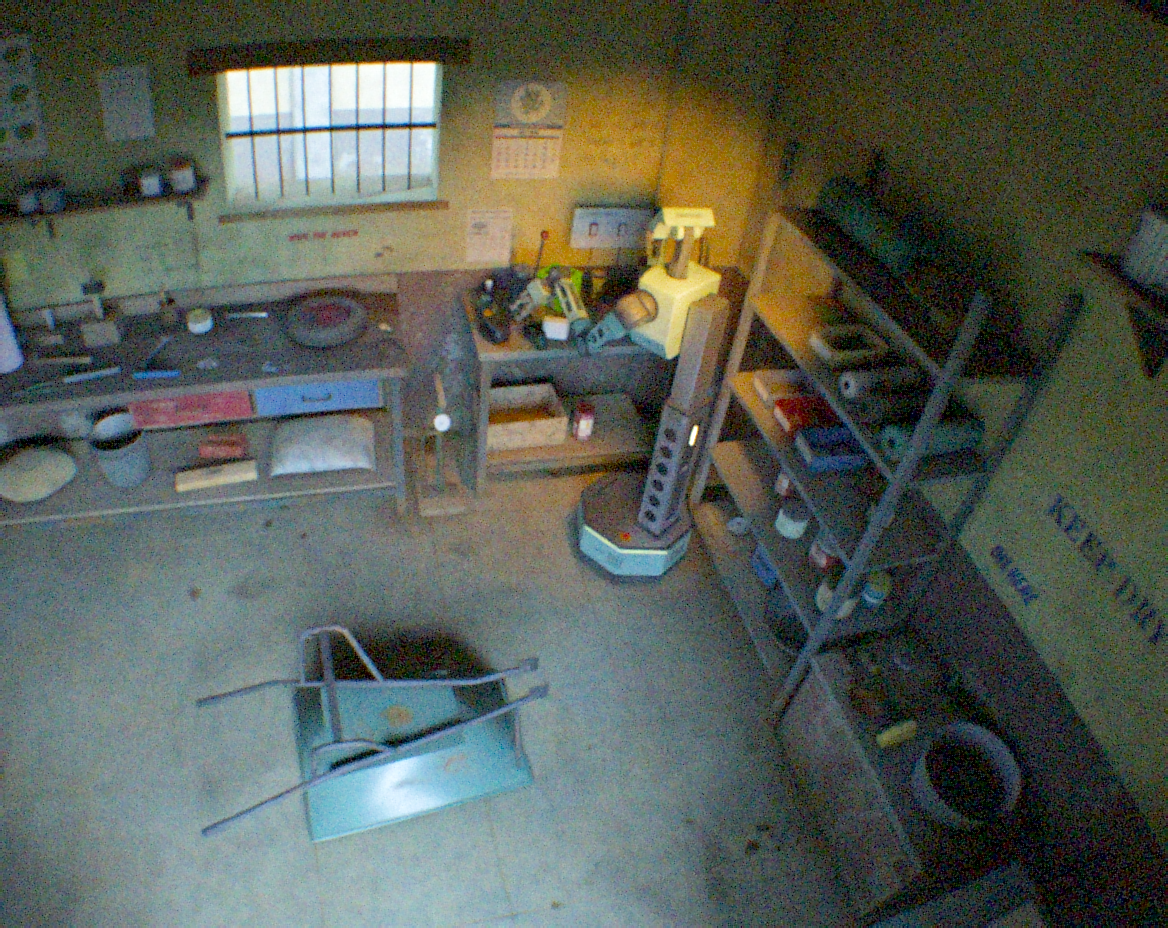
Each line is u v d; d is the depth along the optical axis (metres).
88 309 2.929
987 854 2.316
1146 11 1.286
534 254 3.462
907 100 2.389
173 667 2.743
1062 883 1.904
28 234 2.627
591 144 3.158
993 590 2.300
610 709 2.908
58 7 2.091
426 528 3.494
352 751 2.378
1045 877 1.953
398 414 3.134
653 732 2.852
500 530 3.545
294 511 3.459
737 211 3.581
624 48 2.888
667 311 2.585
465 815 2.505
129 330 2.936
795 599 2.776
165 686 2.673
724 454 3.362
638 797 2.640
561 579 3.372
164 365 2.779
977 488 2.295
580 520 3.412
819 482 2.698
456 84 2.819
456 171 3.081
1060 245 1.882
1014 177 2.000
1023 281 2.043
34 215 2.437
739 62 3.044
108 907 2.004
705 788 2.693
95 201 2.532
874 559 2.437
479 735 2.562
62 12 2.110
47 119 2.355
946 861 2.011
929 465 2.225
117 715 2.537
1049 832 2.040
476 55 2.757
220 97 2.611
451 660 2.983
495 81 2.854
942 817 2.052
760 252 2.754
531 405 3.885
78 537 3.133
